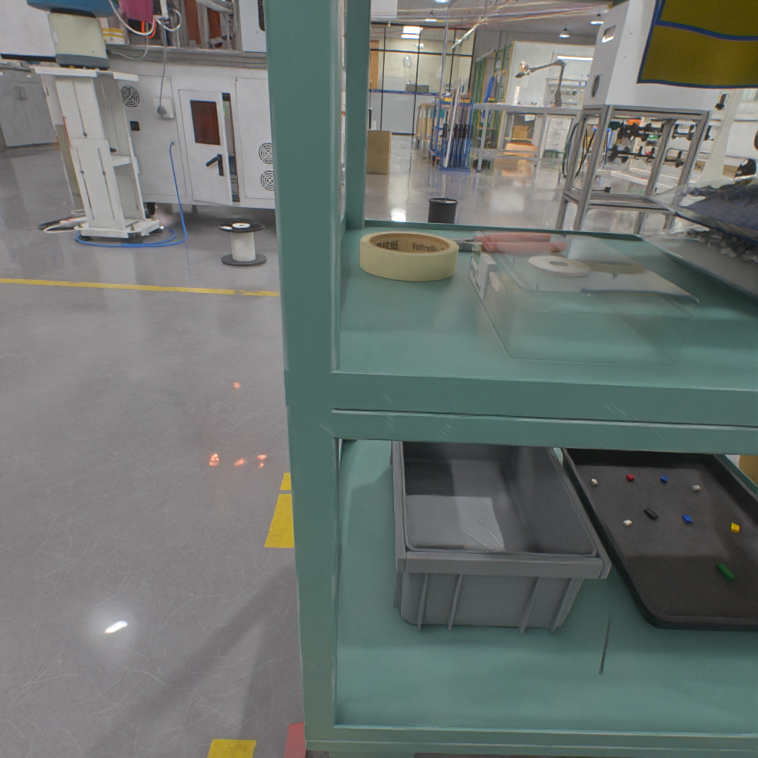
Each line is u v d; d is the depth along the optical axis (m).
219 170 2.588
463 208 3.926
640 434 0.252
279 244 0.203
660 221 3.883
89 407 1.157
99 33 2.168
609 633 0.510
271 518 0.878
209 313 1.708
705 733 0.411
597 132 2.411
